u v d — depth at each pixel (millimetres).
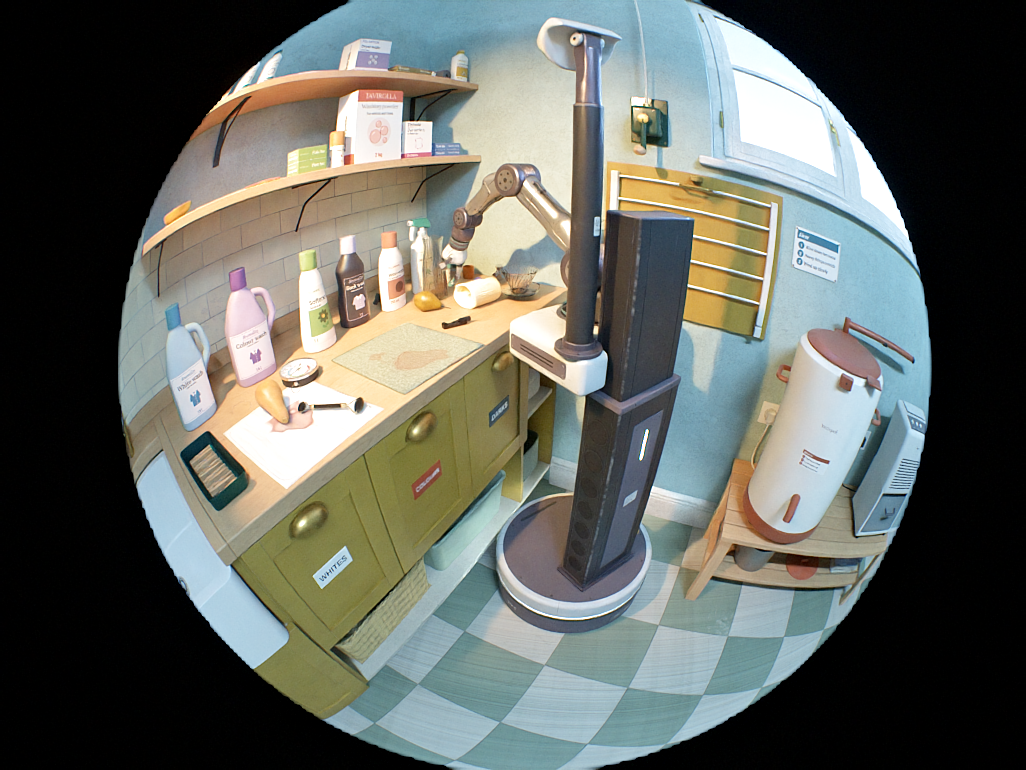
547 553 1223
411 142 1080
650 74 945
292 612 546
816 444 803
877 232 746
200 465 528
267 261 972
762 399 1241
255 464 584
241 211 819
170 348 548
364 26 822
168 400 697
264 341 822
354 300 1081
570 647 1100
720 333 1235
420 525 945
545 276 1454
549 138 1215
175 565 458
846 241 858
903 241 716
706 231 1105
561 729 764
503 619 1212
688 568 1375
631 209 1190
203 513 445
